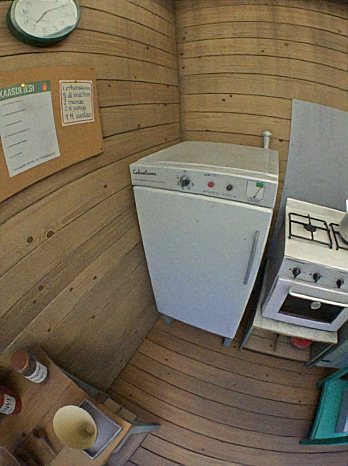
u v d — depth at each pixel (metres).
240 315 0.890
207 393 0.945
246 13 0.527
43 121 0.393
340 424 0.419
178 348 1.240
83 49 0.394
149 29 0.581
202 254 0.784
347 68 0.467
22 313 0.452
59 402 0.342
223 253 0.732
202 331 1.346
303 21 0.420
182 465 0.525
